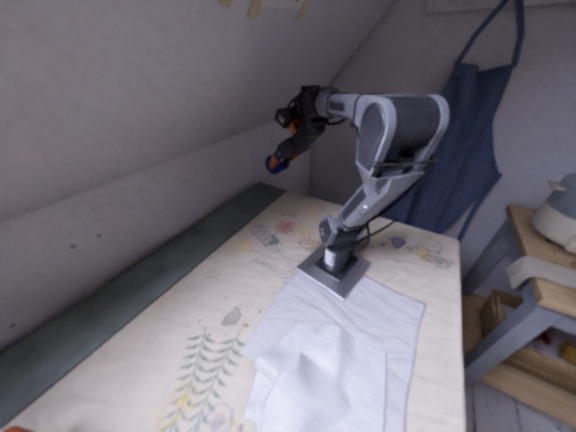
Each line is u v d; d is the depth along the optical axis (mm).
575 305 624
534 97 845
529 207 1027
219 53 441
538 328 713
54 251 471
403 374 401
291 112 613
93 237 524
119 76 335
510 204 1029
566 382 912
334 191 1505
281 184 1222
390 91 1055
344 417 349
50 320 501
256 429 344
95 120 365
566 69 777
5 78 249
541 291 660
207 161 741
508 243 991
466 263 1313
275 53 580
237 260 618
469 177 1032
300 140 596
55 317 508
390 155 1159
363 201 348
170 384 389
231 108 643
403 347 437
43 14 230
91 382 393
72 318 489
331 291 529
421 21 886
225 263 609
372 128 266
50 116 312
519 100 867
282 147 618
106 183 513
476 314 1211
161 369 407
